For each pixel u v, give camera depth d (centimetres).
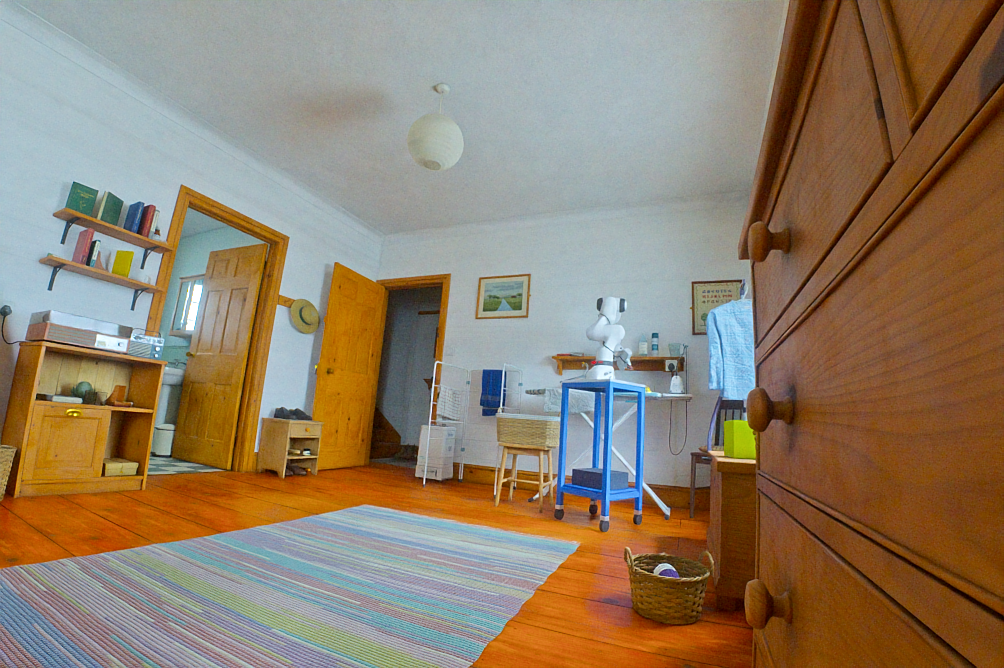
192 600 110.2
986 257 12.2
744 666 100.2
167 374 369.1
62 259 209.4
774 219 46.9
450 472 396.5
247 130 305.3
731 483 143.5
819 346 31.3
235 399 345.0
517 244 429.7
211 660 84.3
